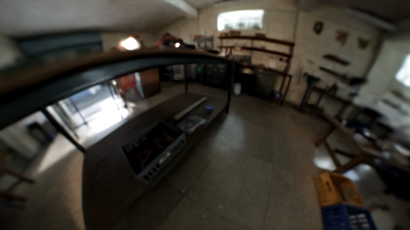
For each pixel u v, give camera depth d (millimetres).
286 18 899
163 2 959
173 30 2641
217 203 418
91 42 1007
